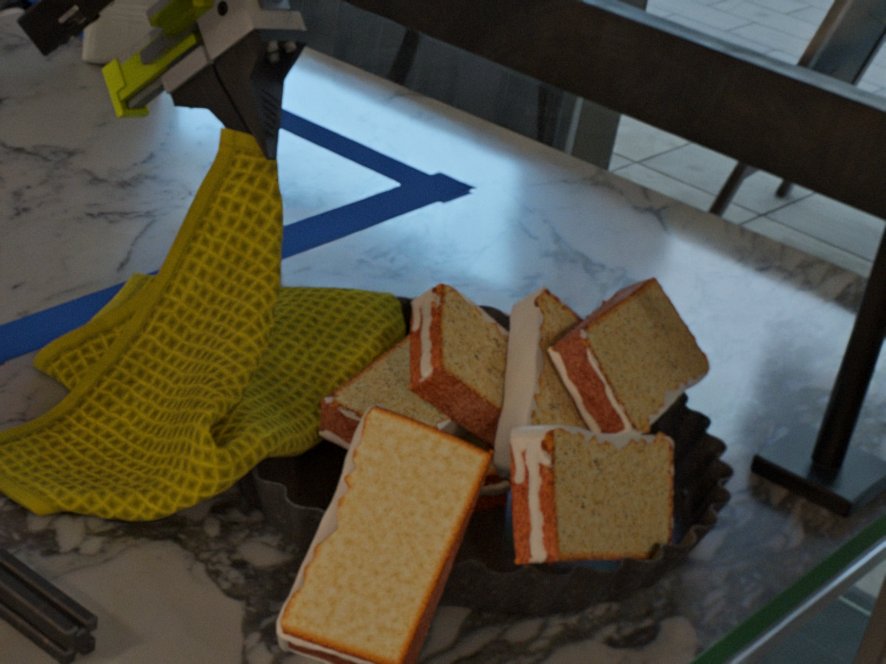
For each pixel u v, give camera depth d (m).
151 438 0.936
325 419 0.938
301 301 1.046
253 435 0.893
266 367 0.984
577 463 0.835
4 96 1.389
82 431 0.961
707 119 1.426
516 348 0.942
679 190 3.624
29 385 1.009
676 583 0.900
